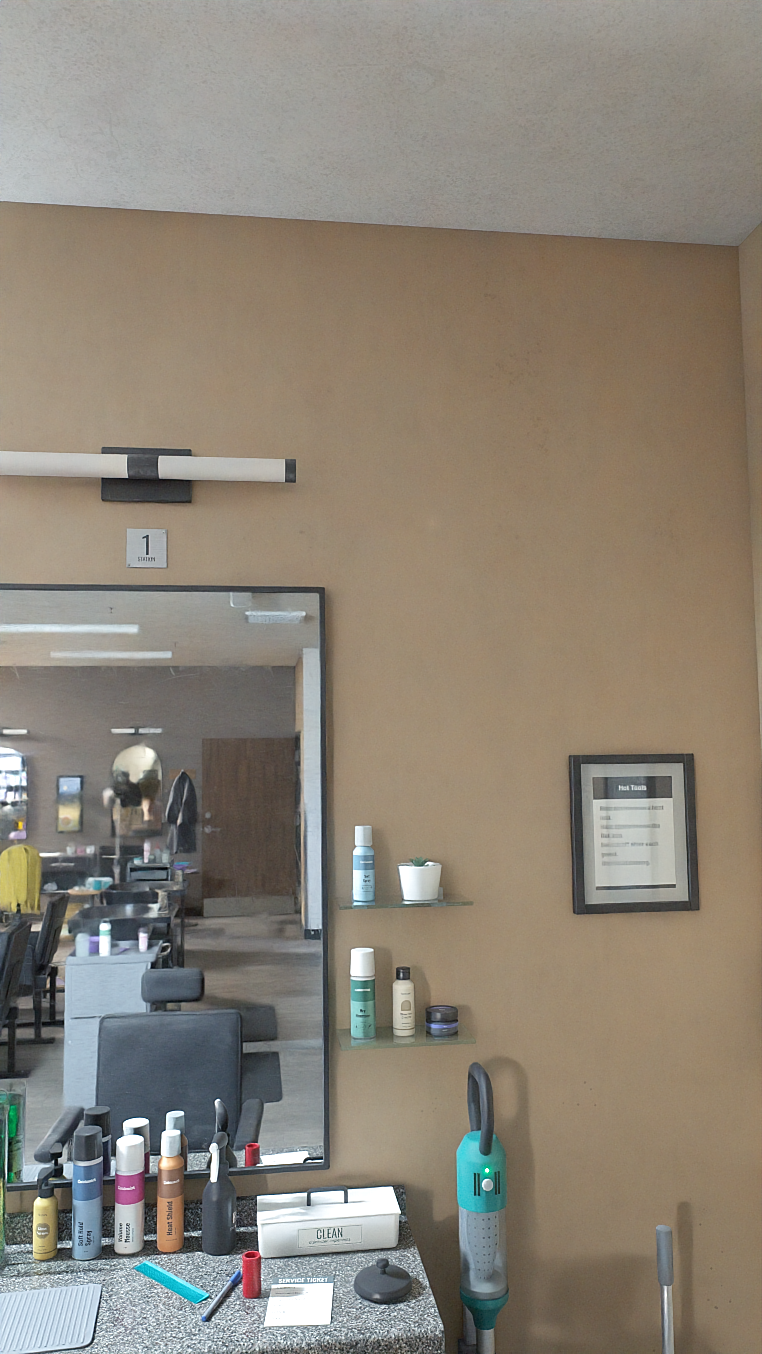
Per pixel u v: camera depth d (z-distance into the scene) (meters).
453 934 2.030
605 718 2.113
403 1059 1.995
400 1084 1.989
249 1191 1.933
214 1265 1.763
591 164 1.934
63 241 2.042
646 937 2.084
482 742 2.072
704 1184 2.056
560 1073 2.035
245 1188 1.932
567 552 2.133
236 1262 1.772
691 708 2.141
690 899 2.082
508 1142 2.009
